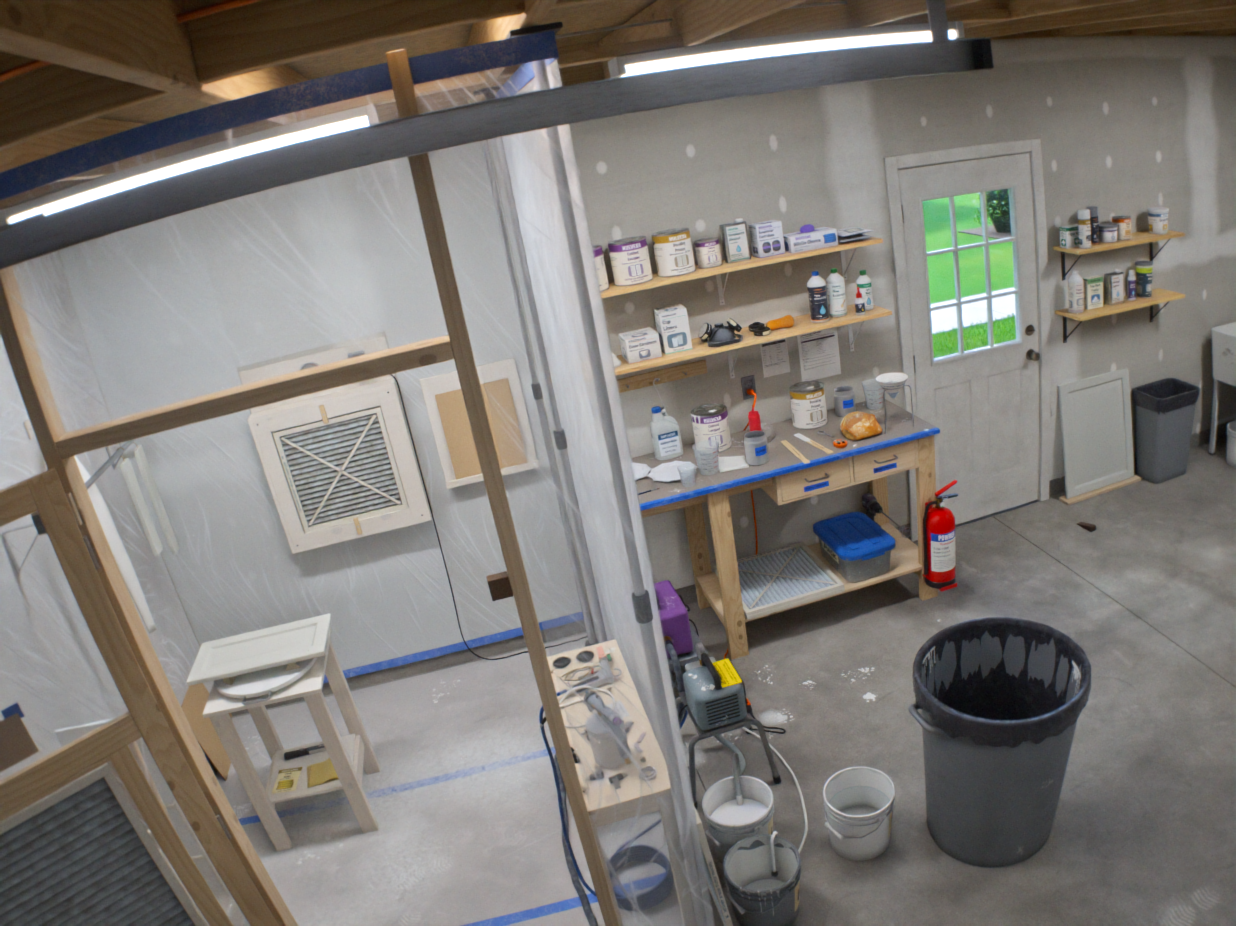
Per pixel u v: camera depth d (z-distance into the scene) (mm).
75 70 1236
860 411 4167
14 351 1440
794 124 3795
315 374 1587
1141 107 4122
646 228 3820
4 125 1234
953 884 2537
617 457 1840
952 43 1276
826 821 2934
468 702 4018
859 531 4147
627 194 3752
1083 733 3019
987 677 2809
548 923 2717
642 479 3860
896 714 3393
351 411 3697
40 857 1514
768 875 2697
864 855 2712
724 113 3716
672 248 3676
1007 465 4674
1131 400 4730
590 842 2101
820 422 4053
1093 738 2979
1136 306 4264
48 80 1230
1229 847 2313
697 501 3711
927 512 3818
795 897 2509
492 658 4345
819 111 3797
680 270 3712
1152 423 4567
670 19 2502
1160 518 4318
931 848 2704
